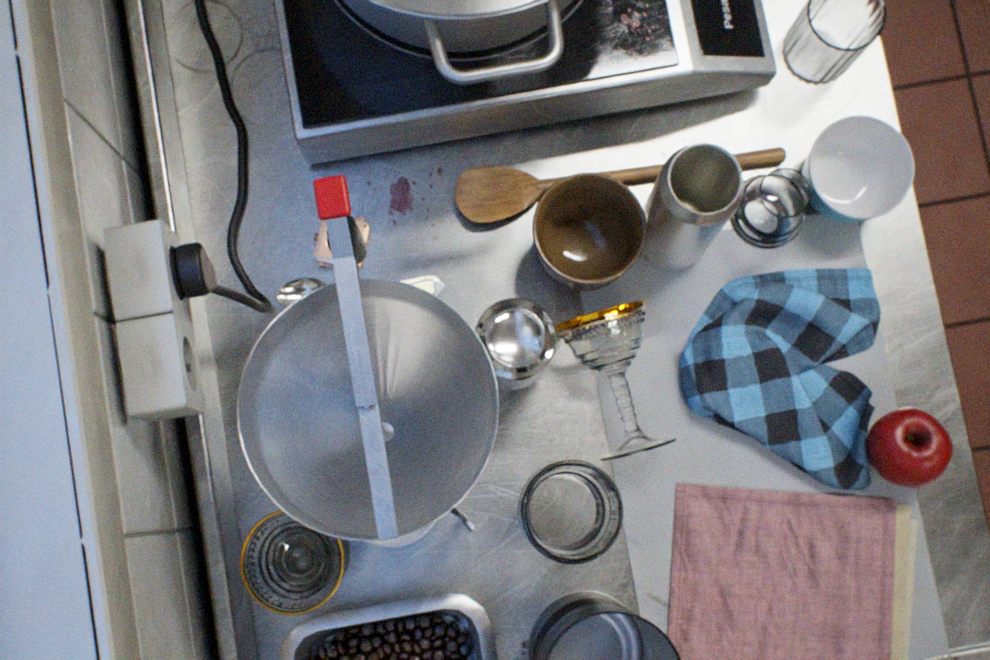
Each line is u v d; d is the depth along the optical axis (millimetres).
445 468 891
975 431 1992
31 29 778
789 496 1081
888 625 1068
